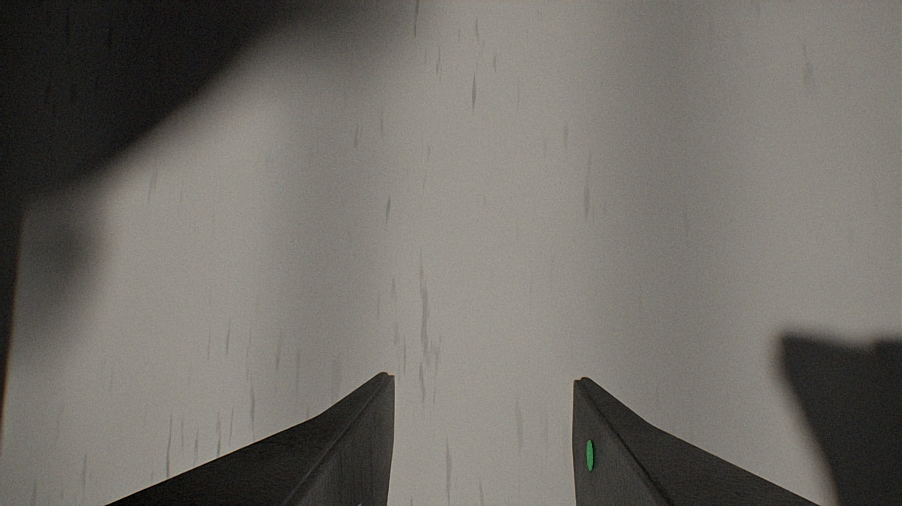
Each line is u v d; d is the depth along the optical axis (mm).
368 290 279
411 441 266
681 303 245
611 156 250
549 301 246
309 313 274
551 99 257
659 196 250
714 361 243
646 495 80
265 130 283
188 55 316
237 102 291
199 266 289
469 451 252
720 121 257
